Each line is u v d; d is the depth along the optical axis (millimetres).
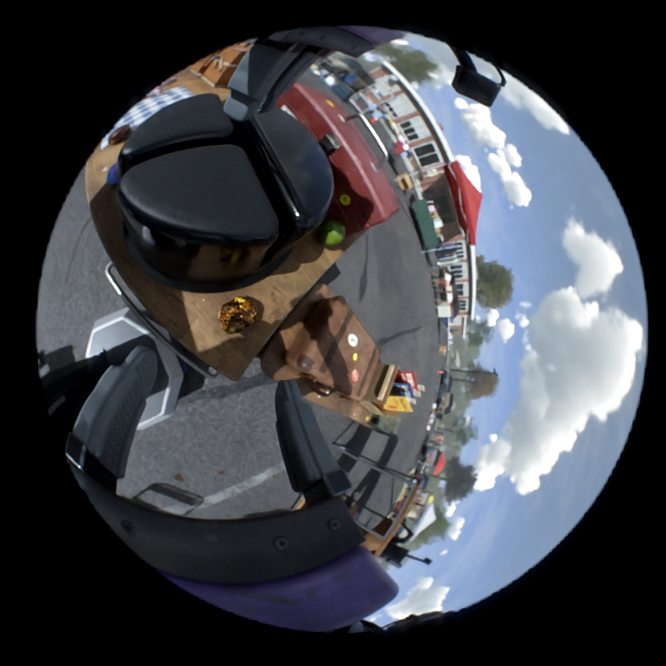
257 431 830
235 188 72
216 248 85
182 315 130
